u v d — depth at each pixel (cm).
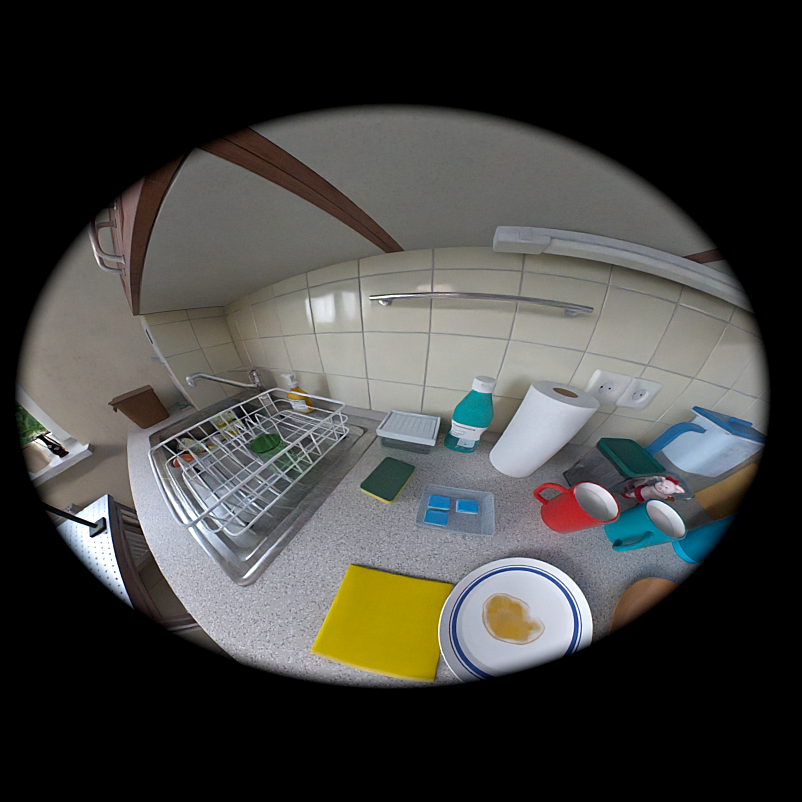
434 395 40.1
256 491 25.0
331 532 19.2
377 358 39.6
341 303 33.8
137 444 29.2
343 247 20.5
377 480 26.7
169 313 33.2
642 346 15.8
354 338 38.5
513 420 27.4
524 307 22.3
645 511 9.0
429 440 30.9
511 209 8.5
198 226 7.0
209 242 10.5
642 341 15.4
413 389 41.3
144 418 36.2
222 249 13.1
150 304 21.7
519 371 29.2
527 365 27.9
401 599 10.0
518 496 23.7
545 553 13.1
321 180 5.7
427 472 31.2
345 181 6.2
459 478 29.3
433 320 29.8
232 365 62.6
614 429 25.6
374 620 7.4
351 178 5.9
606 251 8.6
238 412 65.6
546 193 5.0
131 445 28.1
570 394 21.0
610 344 18.8
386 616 7.9
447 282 24.5
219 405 57.6
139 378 40.4
